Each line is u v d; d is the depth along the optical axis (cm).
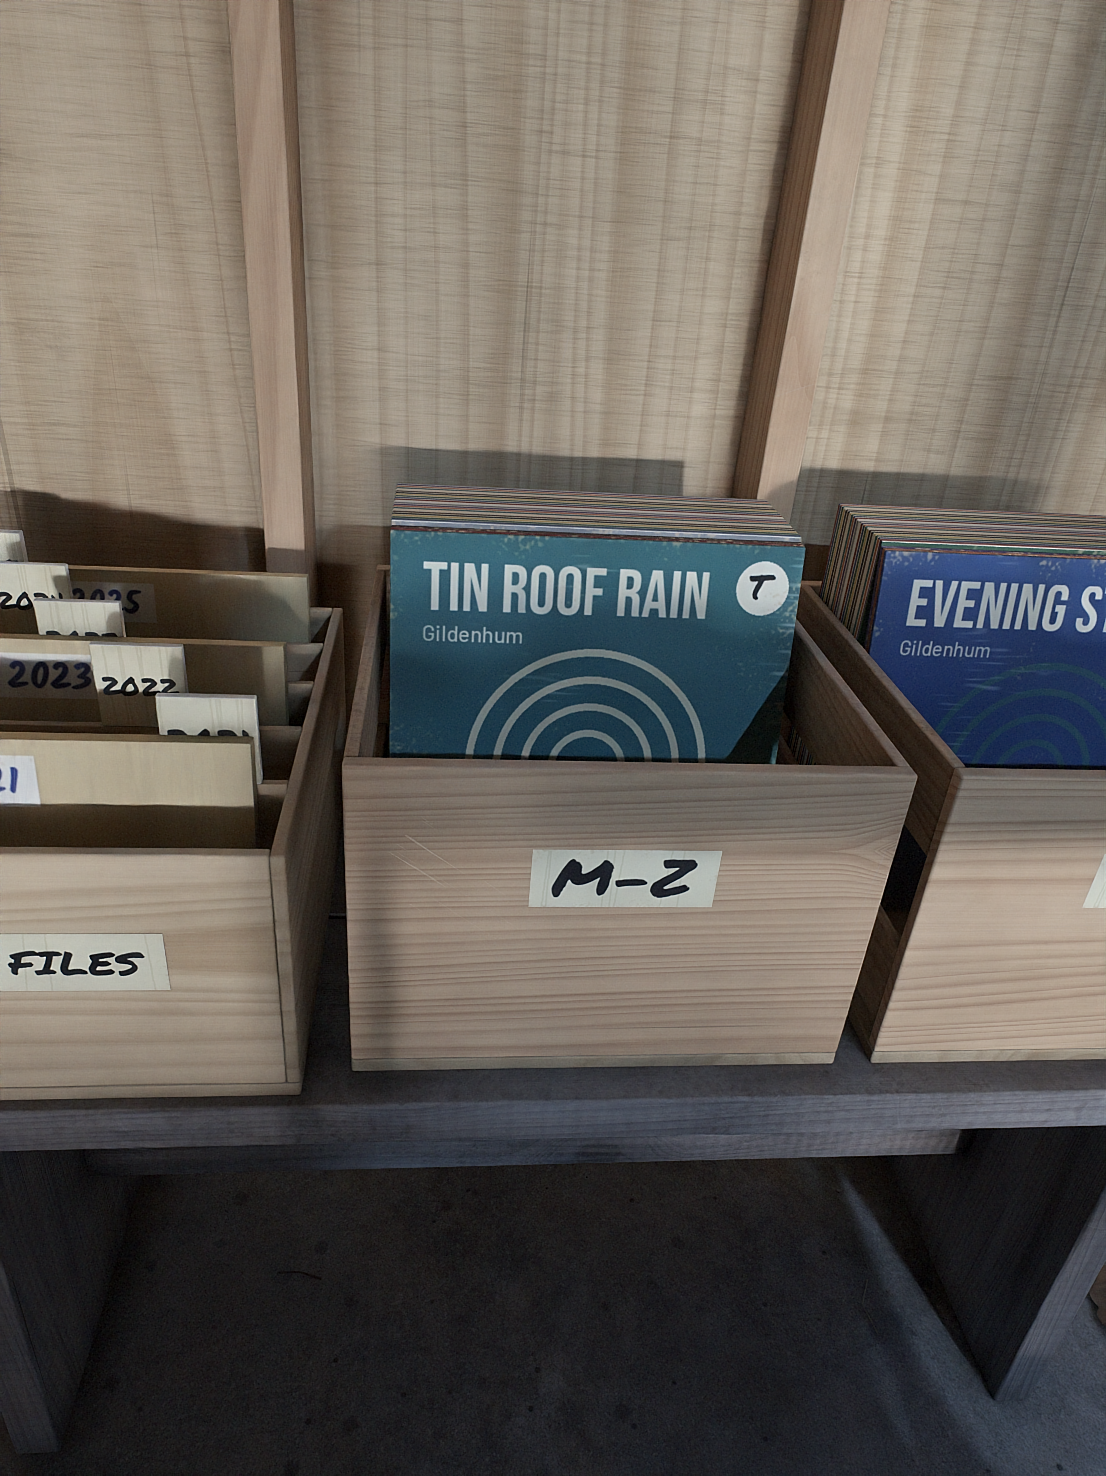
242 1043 65.4
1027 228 96.0
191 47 83.7
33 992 61.8
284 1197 112.4
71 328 93.3
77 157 86.8
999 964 70.4
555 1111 69.6
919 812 67.6
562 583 75.8
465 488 82.6
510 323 96.3
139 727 70.2
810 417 103.2
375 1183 114.7
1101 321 100.9
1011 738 83.8
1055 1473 93.3
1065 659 81.9
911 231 95.3
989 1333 99.4
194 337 94.6
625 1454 92.2
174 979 62.3
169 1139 67.8
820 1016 71.5
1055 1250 89.3
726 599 77.5
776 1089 71.6
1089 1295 109.0
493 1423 93.7
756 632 78.6
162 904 59.4
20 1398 84.5
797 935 67.5
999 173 93.5
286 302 85.8
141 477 100.5
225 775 62.8
